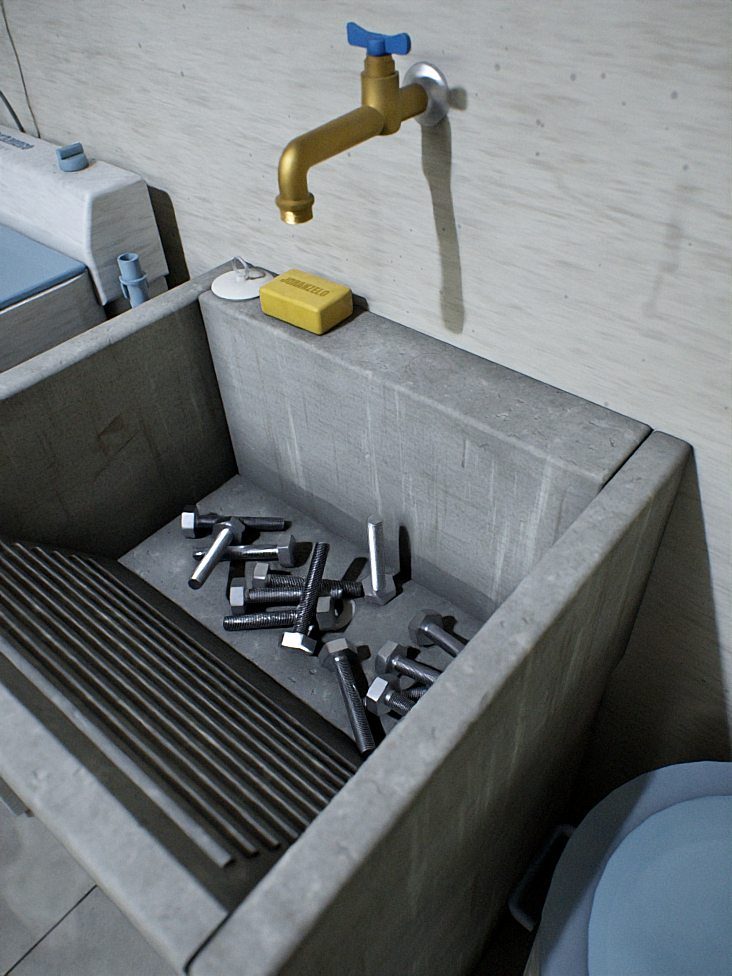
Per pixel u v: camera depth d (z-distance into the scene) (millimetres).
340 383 801
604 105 560
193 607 911
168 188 971
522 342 740
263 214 880
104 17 863
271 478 1026
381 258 798
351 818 435
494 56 593
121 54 880
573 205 622
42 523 852
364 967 528
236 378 934
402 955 615
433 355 784
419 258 764
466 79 619
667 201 571
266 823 518
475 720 484
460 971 986
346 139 582
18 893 1211
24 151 992
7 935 1167
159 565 961
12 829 1286
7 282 890
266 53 740
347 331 821
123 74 899
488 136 636
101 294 957
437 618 853
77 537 902
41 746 471
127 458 910
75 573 820
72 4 886
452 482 773
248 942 390
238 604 868
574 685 716
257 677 815
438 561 875
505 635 526
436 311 790
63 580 761
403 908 546
